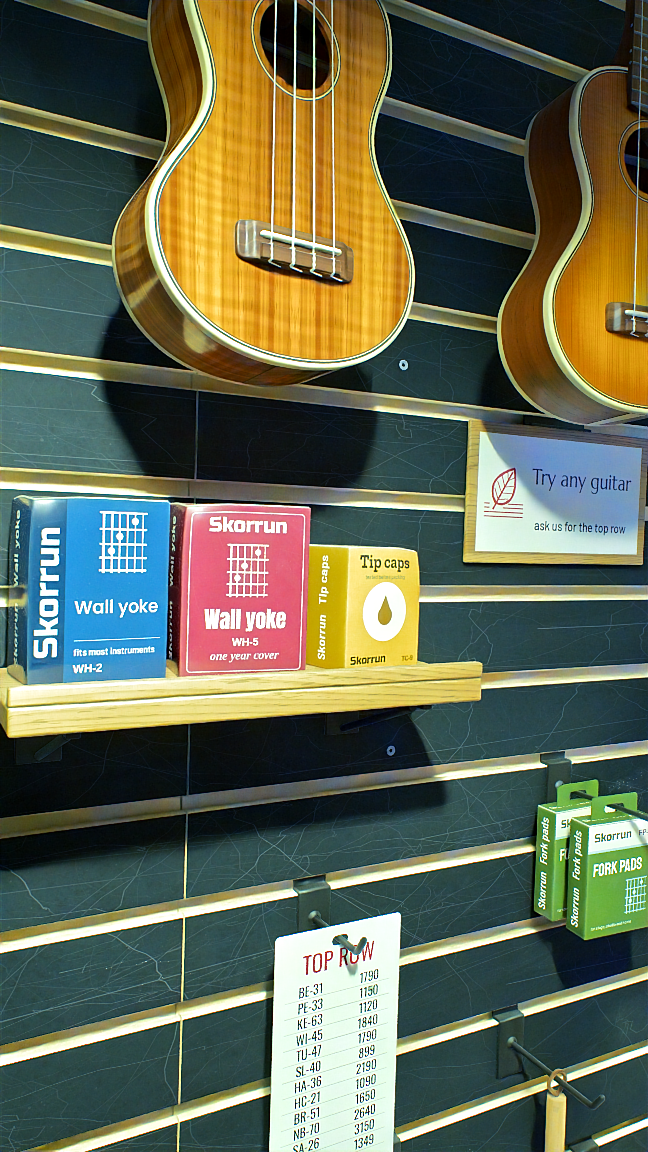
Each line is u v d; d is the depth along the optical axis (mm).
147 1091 601
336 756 659
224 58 442
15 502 501
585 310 572
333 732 653
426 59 664
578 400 592
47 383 545
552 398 606
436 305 680
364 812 673
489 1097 767
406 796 691
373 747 674
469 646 713
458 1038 730
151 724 455
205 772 609
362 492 673
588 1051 803
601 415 611
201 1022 618
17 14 526
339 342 483
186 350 473
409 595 587
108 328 561
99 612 488
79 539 480
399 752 686
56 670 478
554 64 730
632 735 809
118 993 588
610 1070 818
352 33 486
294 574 535
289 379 505
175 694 460
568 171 582
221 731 613
